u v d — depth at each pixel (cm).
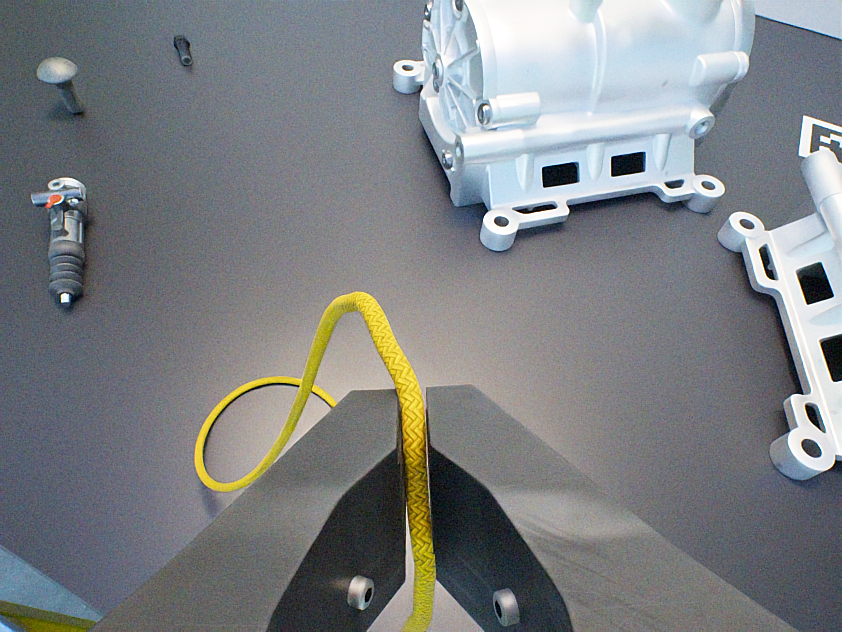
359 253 40.9
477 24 36.2
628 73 38.9
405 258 41.0
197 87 51.2
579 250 42.7
